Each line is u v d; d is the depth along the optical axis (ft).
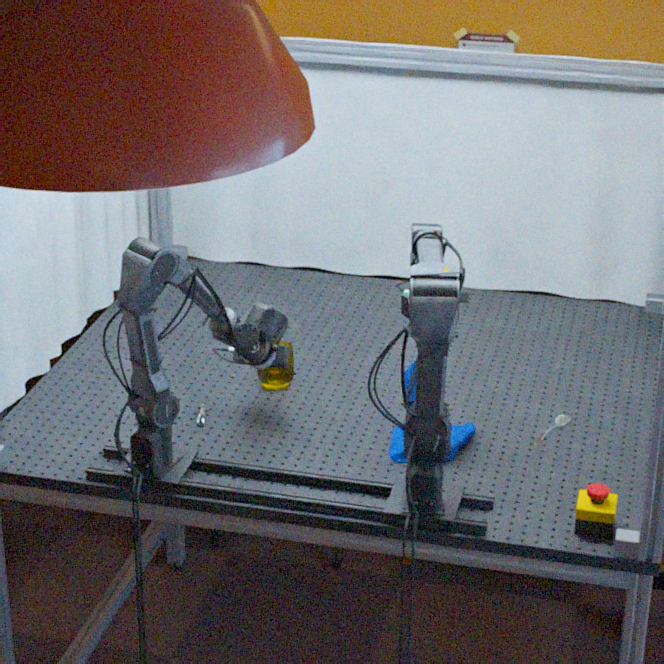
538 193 11.667
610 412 10.112
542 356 10.904
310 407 10.127
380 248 12.189
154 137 3.504
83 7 3.559
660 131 11.199
